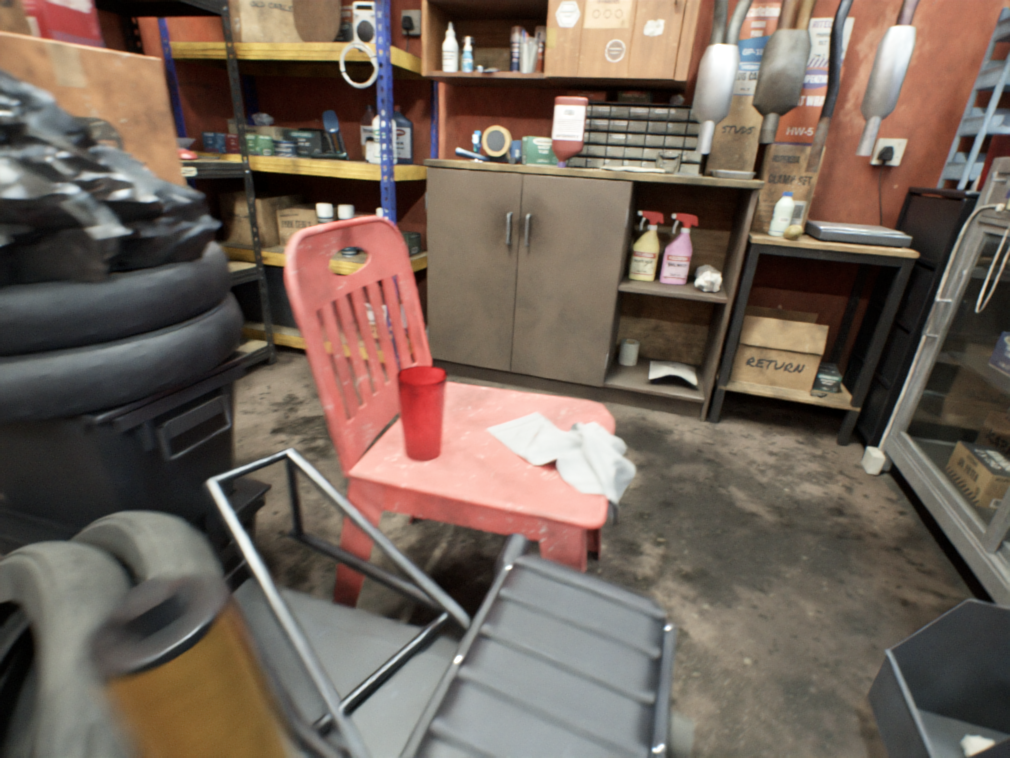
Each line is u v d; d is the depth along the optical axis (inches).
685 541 55.20
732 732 36.74
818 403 75.47
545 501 32.42
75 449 30.37
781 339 76.79
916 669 37.81
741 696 39.29
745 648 43.26
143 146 35.60
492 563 50.61
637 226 88.10
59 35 33.44
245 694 8.85
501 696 19.07
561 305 80.42
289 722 23.68
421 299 105.66
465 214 79.55
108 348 27.28
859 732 37.26
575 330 81.26
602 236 74.82
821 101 69.45
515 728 18.17
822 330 75.35
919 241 68.66
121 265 28.33
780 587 49.86
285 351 98.84
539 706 18.81
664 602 47.32
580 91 78.18
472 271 82.65
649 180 70.28
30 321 24.95
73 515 34.52
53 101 24.73
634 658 21.34
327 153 84.15
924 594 50.09
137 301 27.83
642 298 92.30
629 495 62.28
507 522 32.53
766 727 37.21
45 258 25.25
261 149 86.25
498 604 23.18
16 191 22.78
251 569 26.00
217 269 33.12
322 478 31.45
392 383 42.02
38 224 23.92
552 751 17.64
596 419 43.38
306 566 48.87
